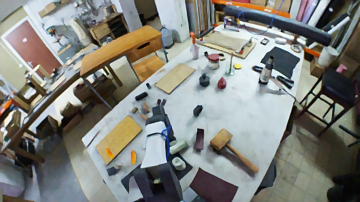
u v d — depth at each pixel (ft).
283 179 3.781
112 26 12.273
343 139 3.837
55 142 6.086
